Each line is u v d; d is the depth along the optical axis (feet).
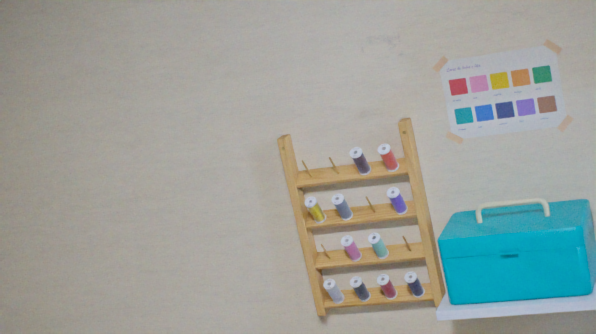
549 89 6.514
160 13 7.139
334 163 7.085
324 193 7.171
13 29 7.513
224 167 7.338
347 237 7.050
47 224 7.918
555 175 6.662
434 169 6.888
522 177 6.730
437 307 7.171
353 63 6.840
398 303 7.249
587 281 6.213
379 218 6.993
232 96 7.162
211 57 7.123
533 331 7.016
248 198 7.354
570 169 6.623
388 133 6.909
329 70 6.902
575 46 6.393
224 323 7.712
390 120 6.879
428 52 6.672
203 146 7.339
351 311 7.375
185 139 7.364
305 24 6.859
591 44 6.362
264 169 7.252
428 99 6.762
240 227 7.440
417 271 7.137
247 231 7.432
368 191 7.071
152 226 7.651
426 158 6.882
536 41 6.453
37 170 7.803
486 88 6.629
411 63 6.726
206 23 7.062
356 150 6.841
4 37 7.554
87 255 7.894
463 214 6.765
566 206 6.498
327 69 6.904
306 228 7.182
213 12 7.024
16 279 8.155
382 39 6.736
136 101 7.390
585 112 6.491
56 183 7.788
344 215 7.041
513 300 6.381
